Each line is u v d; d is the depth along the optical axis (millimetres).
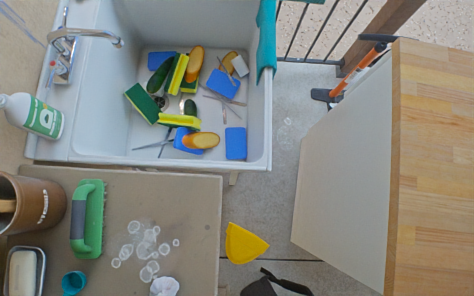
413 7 1017
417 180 594
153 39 1056
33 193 488
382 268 598
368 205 712
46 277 563
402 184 592
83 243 509
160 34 1025
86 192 531
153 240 585
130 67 1009
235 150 988
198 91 1059
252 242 1421
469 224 574
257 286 1289
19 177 485
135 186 610
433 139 616
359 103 866
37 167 615
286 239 1448
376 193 682
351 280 1406
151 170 1219
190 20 943
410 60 660
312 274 1411
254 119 866
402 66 655
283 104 1613
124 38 943
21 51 607
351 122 907
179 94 1055
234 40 1045
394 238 575
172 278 547
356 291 1394
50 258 572
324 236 981
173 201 604
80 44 729
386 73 720
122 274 569
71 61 695
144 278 568
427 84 646
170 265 575
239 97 1056
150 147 1008
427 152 609
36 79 667
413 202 584
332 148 1049
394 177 615
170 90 996
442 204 583
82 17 748
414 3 995
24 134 636
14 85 593
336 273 1413
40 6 657
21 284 520
